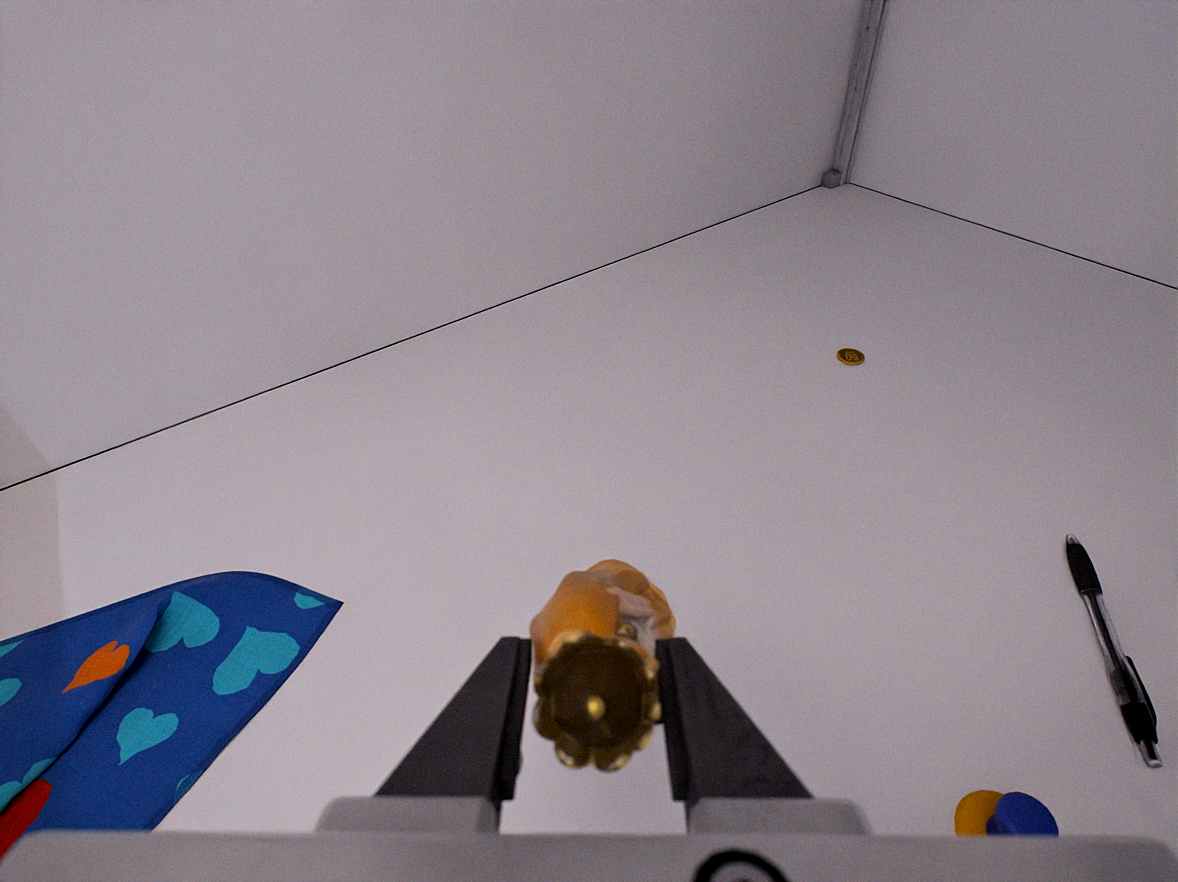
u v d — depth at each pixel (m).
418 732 0.336
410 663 0.365
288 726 0.340
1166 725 0.324
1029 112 0.688
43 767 0.323
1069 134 0.667
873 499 0.447
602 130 0.638
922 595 0.387
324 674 0.362
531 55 0.557
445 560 0.420
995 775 0.310
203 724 0.342
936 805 0.301
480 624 0.383
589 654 0.084
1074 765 0.312
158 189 0.449
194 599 0.387
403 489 0.471
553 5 0.546
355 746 0.331
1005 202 0.743
